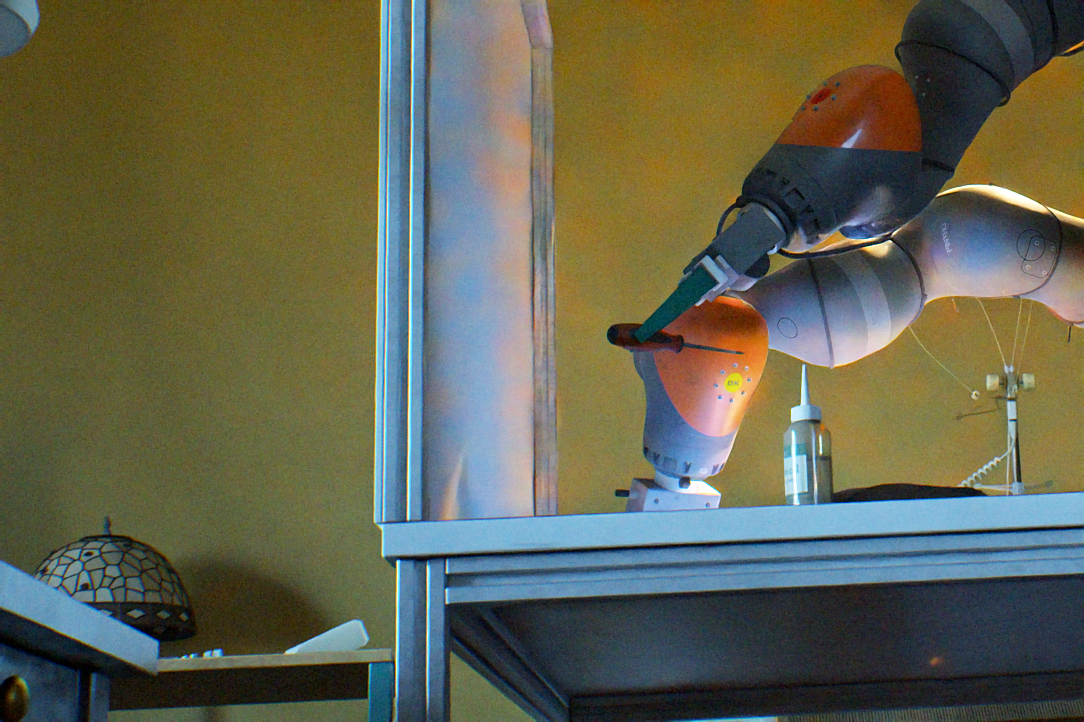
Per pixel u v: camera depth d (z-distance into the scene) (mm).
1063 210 4421
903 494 1856
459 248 2347
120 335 4154
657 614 2212
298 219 4254
